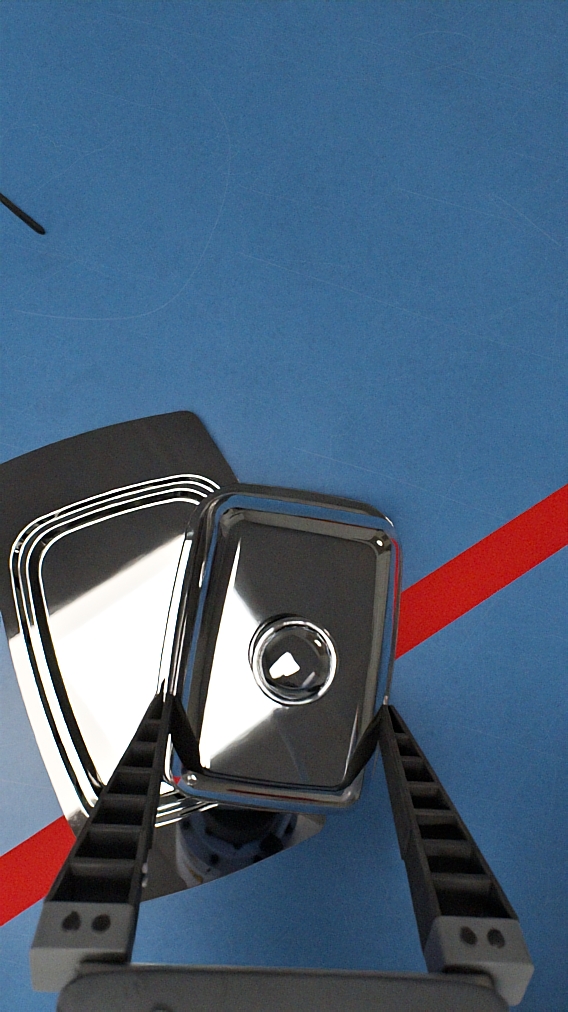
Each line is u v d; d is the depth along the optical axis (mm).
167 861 280
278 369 314
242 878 292
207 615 252
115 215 314
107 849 210
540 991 299
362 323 320
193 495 301
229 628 250
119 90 320
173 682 283
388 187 327
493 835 304
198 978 167
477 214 330
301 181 324
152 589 299
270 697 237
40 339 305
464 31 339
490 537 316
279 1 331
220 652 249
